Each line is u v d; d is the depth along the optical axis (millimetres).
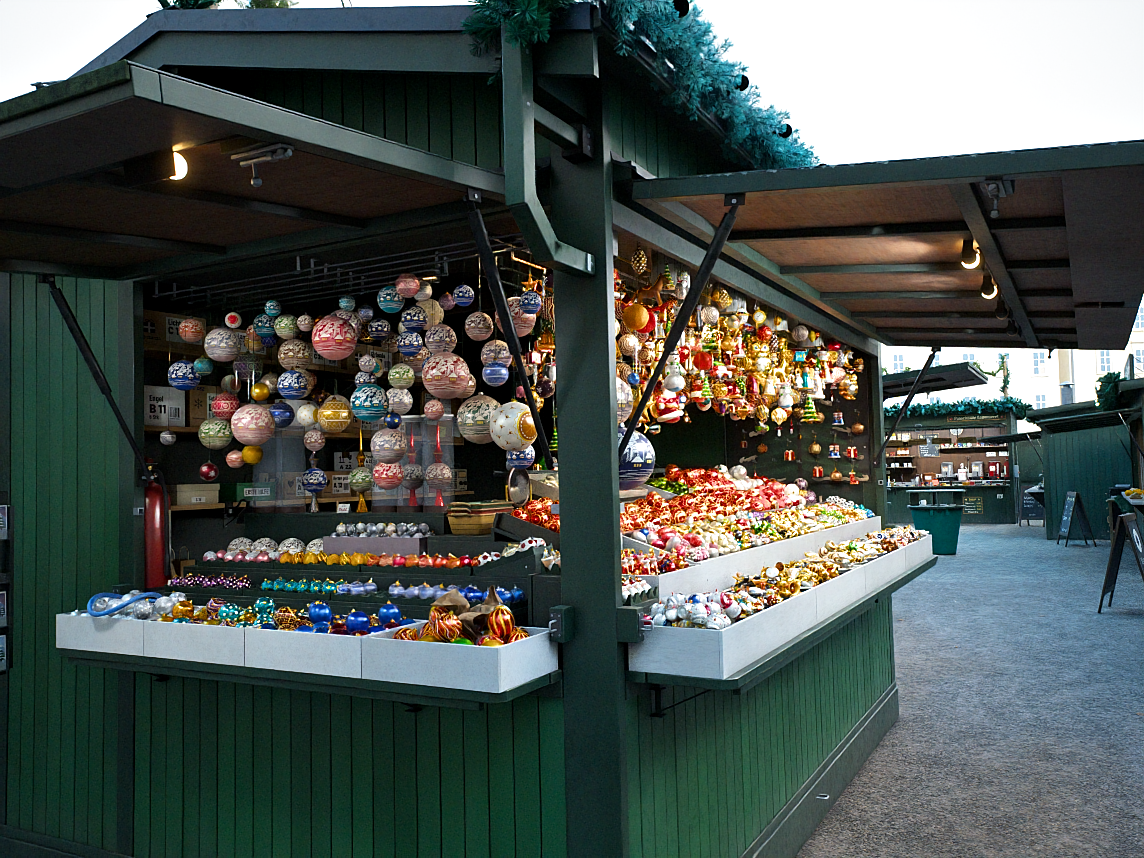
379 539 2972
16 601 3371
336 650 2276
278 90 2809
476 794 2394
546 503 2894
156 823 2978
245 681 2432
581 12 1990
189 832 2903
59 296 2831
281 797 2723
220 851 2836
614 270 2381
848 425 5320
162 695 2985
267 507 3413
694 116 2459
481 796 2387
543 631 2289
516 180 1996
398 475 2962
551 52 2038
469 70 2144
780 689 3345
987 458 23941
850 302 3898
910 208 2317
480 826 2386
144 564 3169
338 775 2621
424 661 2146
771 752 3218
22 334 3401
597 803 2221
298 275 3133
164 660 2576
